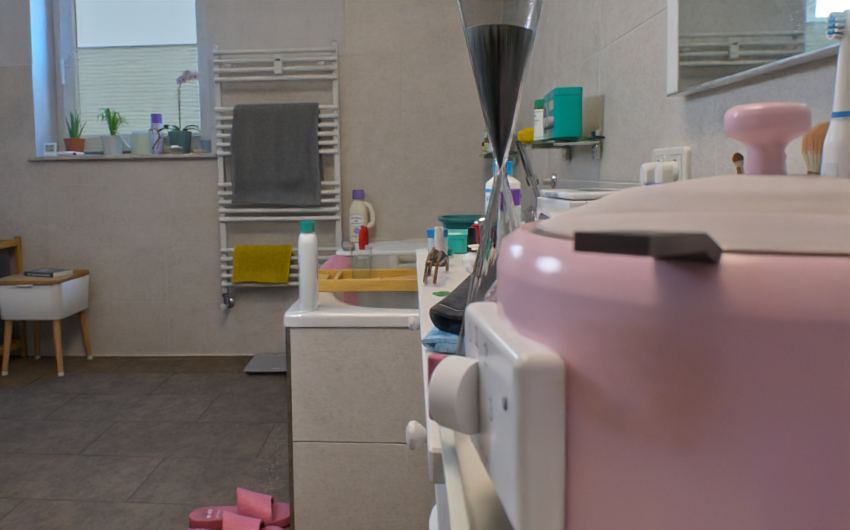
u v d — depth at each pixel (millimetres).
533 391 170
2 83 3346
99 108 3539
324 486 1587
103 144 3381
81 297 3242
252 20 3226
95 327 3394
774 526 139
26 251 3398
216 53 3146
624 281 157
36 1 3373
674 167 1066
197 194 3300
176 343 3364
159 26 3500
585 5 1655
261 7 3218
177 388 2851
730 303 141
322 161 3163
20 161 3367
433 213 3205
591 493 167
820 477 135
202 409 2588
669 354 149
